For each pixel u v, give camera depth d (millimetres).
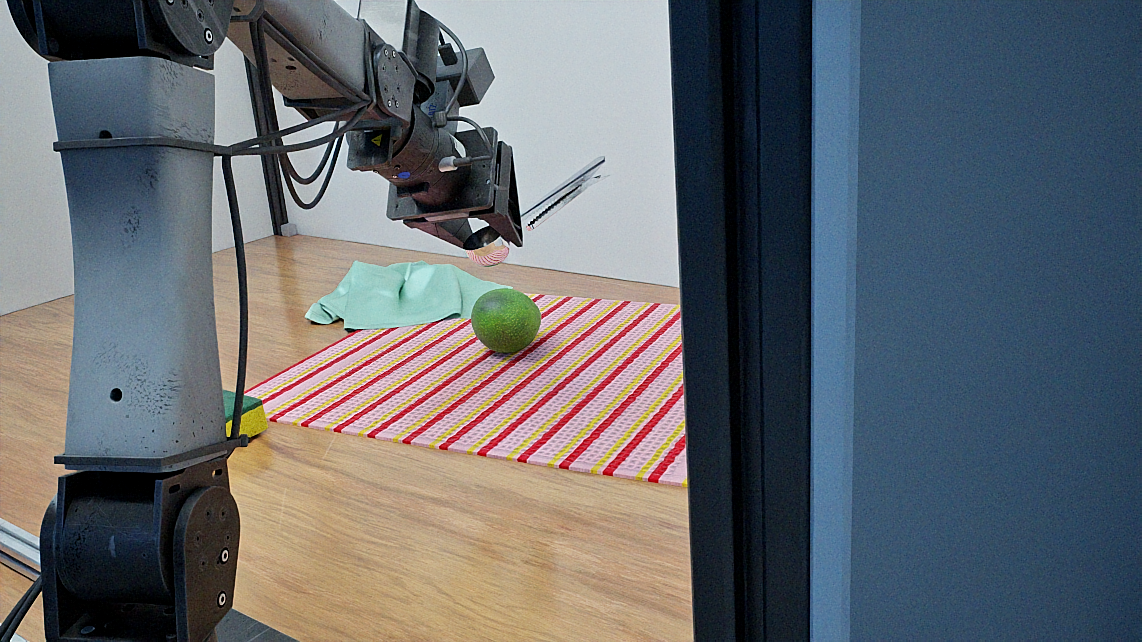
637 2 1211
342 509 817
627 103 1261
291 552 761
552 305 1258
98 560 482
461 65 894
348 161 801
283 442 945
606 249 1349
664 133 1243
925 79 140
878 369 141
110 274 493
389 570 728
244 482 874
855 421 137
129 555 478
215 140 1621
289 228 1709
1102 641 369
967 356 176
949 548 184
